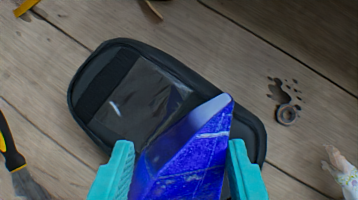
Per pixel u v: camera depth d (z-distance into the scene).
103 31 0.474
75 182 0.438
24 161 0.439
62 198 0.435
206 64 0.448
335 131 0.408
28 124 0.462
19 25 0.492
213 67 0.446
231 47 0.448
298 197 0.397
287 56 0.436
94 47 0.471
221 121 0.183
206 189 0.203
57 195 0.437
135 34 0.467
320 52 0.431
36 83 0.472
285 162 0.410
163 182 0.188
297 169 0.405
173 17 0.465
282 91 0.428
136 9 0.474
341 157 0.344
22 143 0.457
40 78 0.473
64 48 0.476
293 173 0.405
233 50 0.447
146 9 0.472
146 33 0.466
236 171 0.167
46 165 0.447
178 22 0.463
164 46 0.459
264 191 0.146
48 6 0.492
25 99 0.469
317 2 0.444
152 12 0.470
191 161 0.188
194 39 0.456
